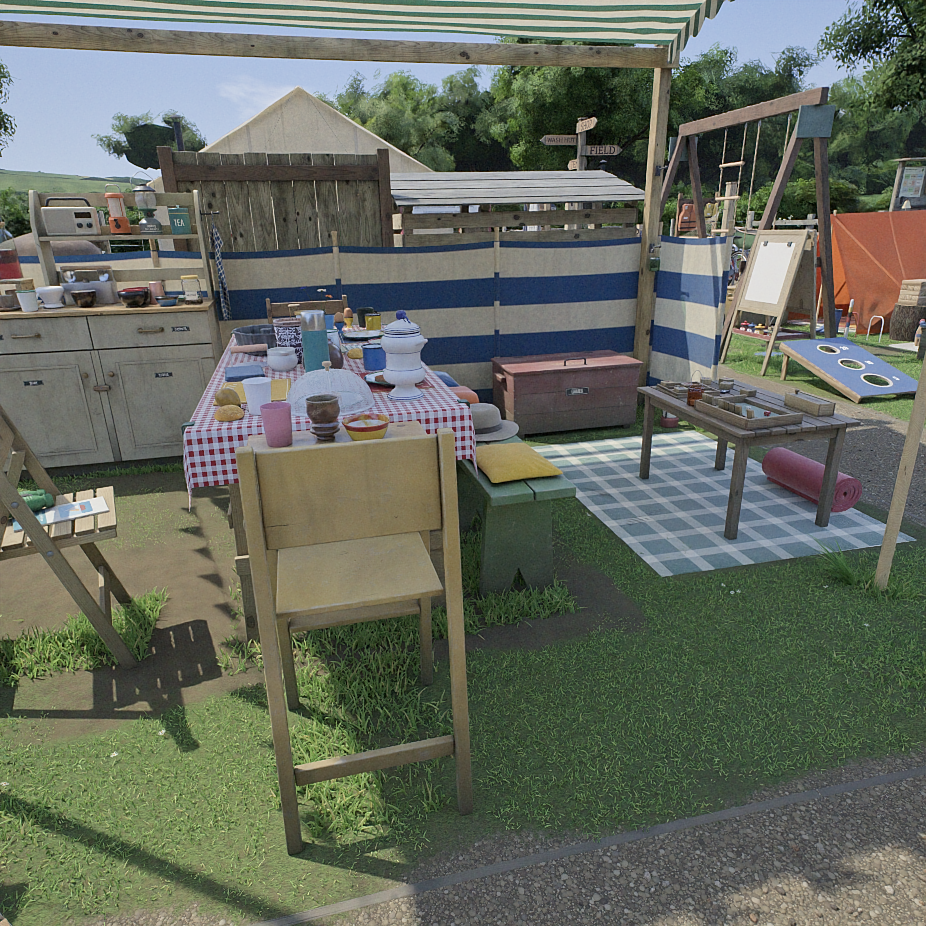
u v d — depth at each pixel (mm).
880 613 2173
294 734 1715
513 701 1809
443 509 1290
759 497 3071
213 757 1650
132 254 3718
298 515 1238
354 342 2930
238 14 3091
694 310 4164
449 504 1286
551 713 1763
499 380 4008
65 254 3872
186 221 3573
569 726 1717
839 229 7136
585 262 4304
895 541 2238
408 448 1257
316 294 3991
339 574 1437
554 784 1544
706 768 1580
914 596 2258
